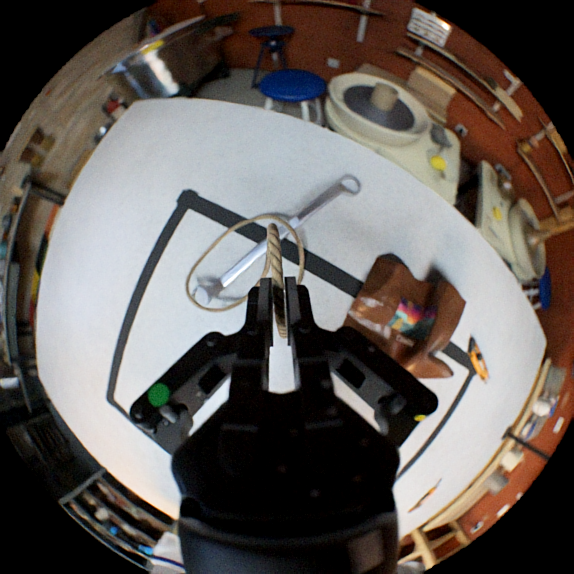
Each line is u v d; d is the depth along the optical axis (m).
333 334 0.101
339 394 0.352
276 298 0.131
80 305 0.383
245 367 0.077
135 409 0.061
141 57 0.375
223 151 0.379
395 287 0.326
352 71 0.917
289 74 0.664
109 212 0.388
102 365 0.374
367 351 0.087
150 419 0.061
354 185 0.365
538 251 0.532
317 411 0.063
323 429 0.056
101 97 0.698
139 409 0.062
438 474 0.323
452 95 0.578
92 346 0.377
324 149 0.370
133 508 0.612
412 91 0.731
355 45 0.627
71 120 0.567
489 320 0.340
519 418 0.358
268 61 1.064
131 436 0.365
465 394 0.336
